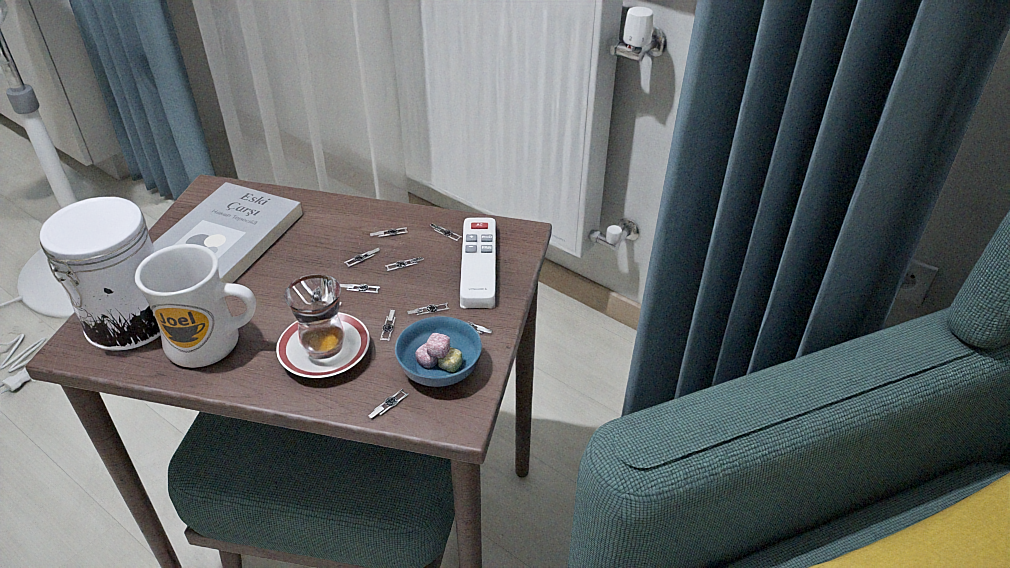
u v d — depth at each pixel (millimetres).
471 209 1982
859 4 802
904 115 861
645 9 1328
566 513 1469
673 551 872
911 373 901
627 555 852
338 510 1069
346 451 1144
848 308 1078
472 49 1564
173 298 871
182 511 1115
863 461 919
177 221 1161
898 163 919
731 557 946
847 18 891
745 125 969
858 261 1009
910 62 807
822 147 916
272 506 1080
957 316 924
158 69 1847
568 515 1466
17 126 2470
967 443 1012
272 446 1147
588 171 1542
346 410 903
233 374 942
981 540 833
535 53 1469
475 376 942
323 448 1147
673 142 1062
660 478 802
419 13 1601
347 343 972
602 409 1652
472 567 1060
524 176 1662
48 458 1552
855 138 967
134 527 1442
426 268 1087
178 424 1616
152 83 1931
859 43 839
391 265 1089
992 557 817
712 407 860
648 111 1501
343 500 1078
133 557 1398
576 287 1874
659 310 1256
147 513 1181
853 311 1096
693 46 960
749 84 930
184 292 870
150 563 1390
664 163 1542
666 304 1257
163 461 1548
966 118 869
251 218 1132
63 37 1967
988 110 1140
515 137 1613
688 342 1217
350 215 1175
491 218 1140
